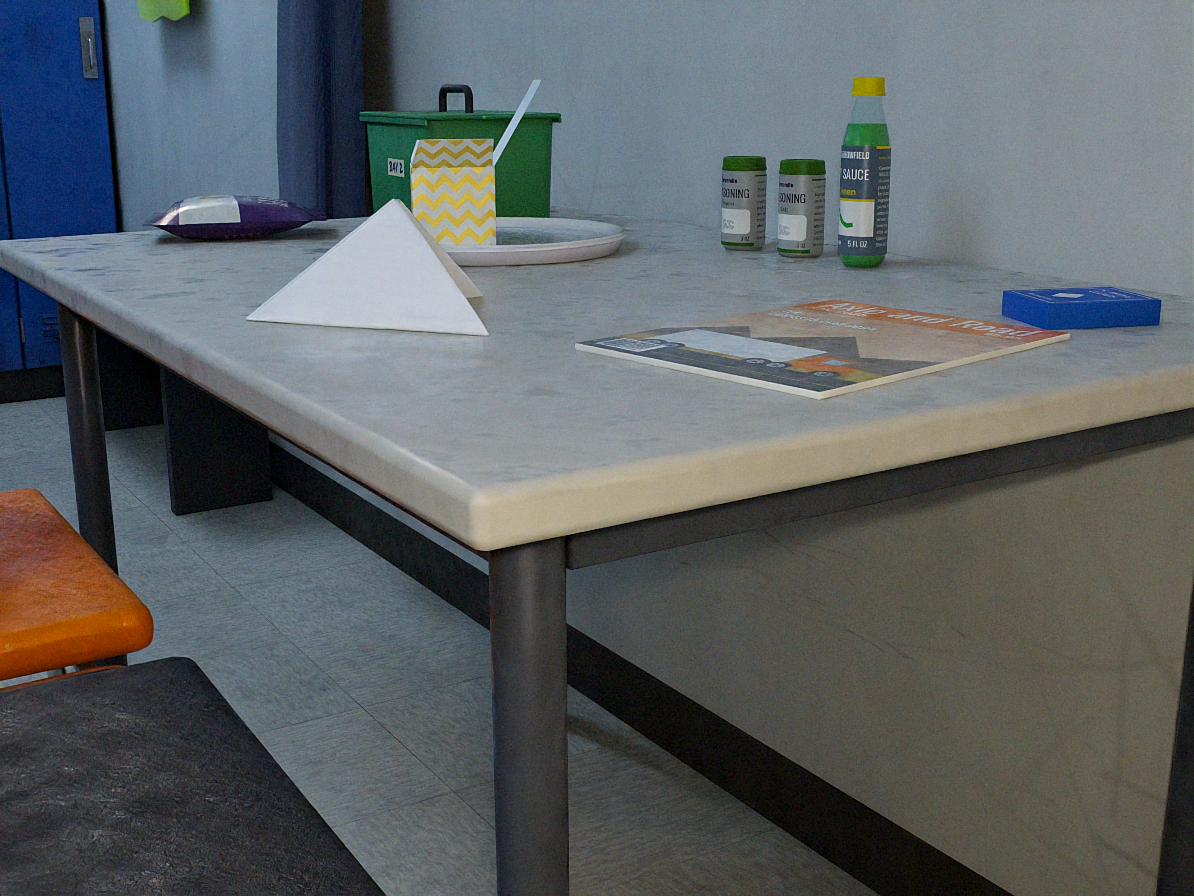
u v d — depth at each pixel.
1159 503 1.207
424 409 0.752
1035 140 1.266
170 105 3.551
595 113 1.879
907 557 1.486
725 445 0.678
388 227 1.013
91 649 1.186
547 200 1.639
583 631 2.105
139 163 3.881
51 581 1.268
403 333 0.977
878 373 0.818
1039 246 1.279
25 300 4.001
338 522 2.921
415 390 0.798
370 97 2.493
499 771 0.736
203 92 3.305
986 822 1.440
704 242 1.514
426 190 1.332
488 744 1.970
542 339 0.953
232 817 0.860
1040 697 1.354
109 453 3.518
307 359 0.888
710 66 1.654
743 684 1.773
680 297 1.133
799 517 0.802
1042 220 1.272
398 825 1.754
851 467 0.718
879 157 1.279
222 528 2.924
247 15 2.977
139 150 3.862
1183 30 1.122
